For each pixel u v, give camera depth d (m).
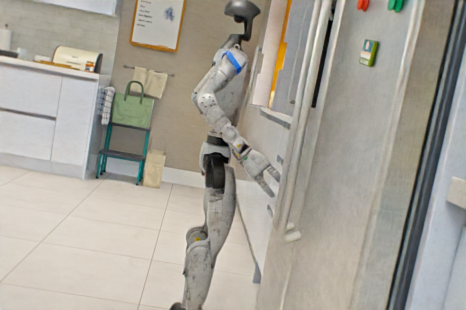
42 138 4.549
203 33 5.096
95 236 3.166
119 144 5.187
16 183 4.079
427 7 0.867
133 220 3.660
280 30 3.756
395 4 0.931
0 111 4.502
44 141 4.553
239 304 2.552
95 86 4.527
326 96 1.365
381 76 0.973
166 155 5.225
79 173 4.658
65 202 3.797
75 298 2.287
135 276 2.660
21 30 4.998
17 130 4.530
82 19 5.014
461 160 0.855
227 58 1.894
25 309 2.106
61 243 2.937
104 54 5.065
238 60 1.892
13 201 3.579
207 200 2.211
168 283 2.649
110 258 2.847
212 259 2.013
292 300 1.346
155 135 5.195
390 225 0.910
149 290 2.519
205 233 2.234
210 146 2.037
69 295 2.306
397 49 0.915
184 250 3.215
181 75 5.135
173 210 4.150
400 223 0.911
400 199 0.905
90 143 4.635
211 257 2.008
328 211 1.163
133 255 2.960
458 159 0.854
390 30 0.968
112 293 2.408
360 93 1.081
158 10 5.038
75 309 2.186
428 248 0.870
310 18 2.716
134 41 5.055
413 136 0.893
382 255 0.916
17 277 2.390
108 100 4.700
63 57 4.728
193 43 5.103
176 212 4.104
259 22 5.110
